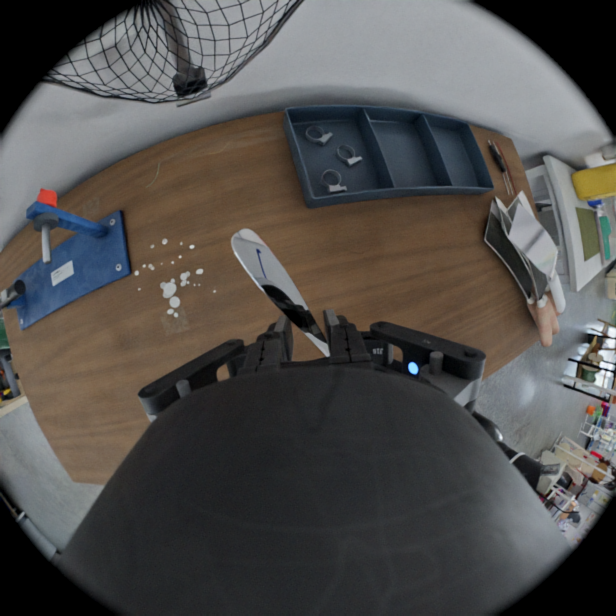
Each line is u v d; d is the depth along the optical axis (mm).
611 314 2423
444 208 329
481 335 370
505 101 227
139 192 253
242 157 272
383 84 243
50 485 958
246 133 268
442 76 205
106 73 93
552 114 200
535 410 1752
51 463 964
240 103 247
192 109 224
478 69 165
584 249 454
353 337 89
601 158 270
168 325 283
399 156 304
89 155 199
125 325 271
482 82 194
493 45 100
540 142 350
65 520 997
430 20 96
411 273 330
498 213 348
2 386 549
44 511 923
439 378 73
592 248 478
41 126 89
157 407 70
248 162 275
